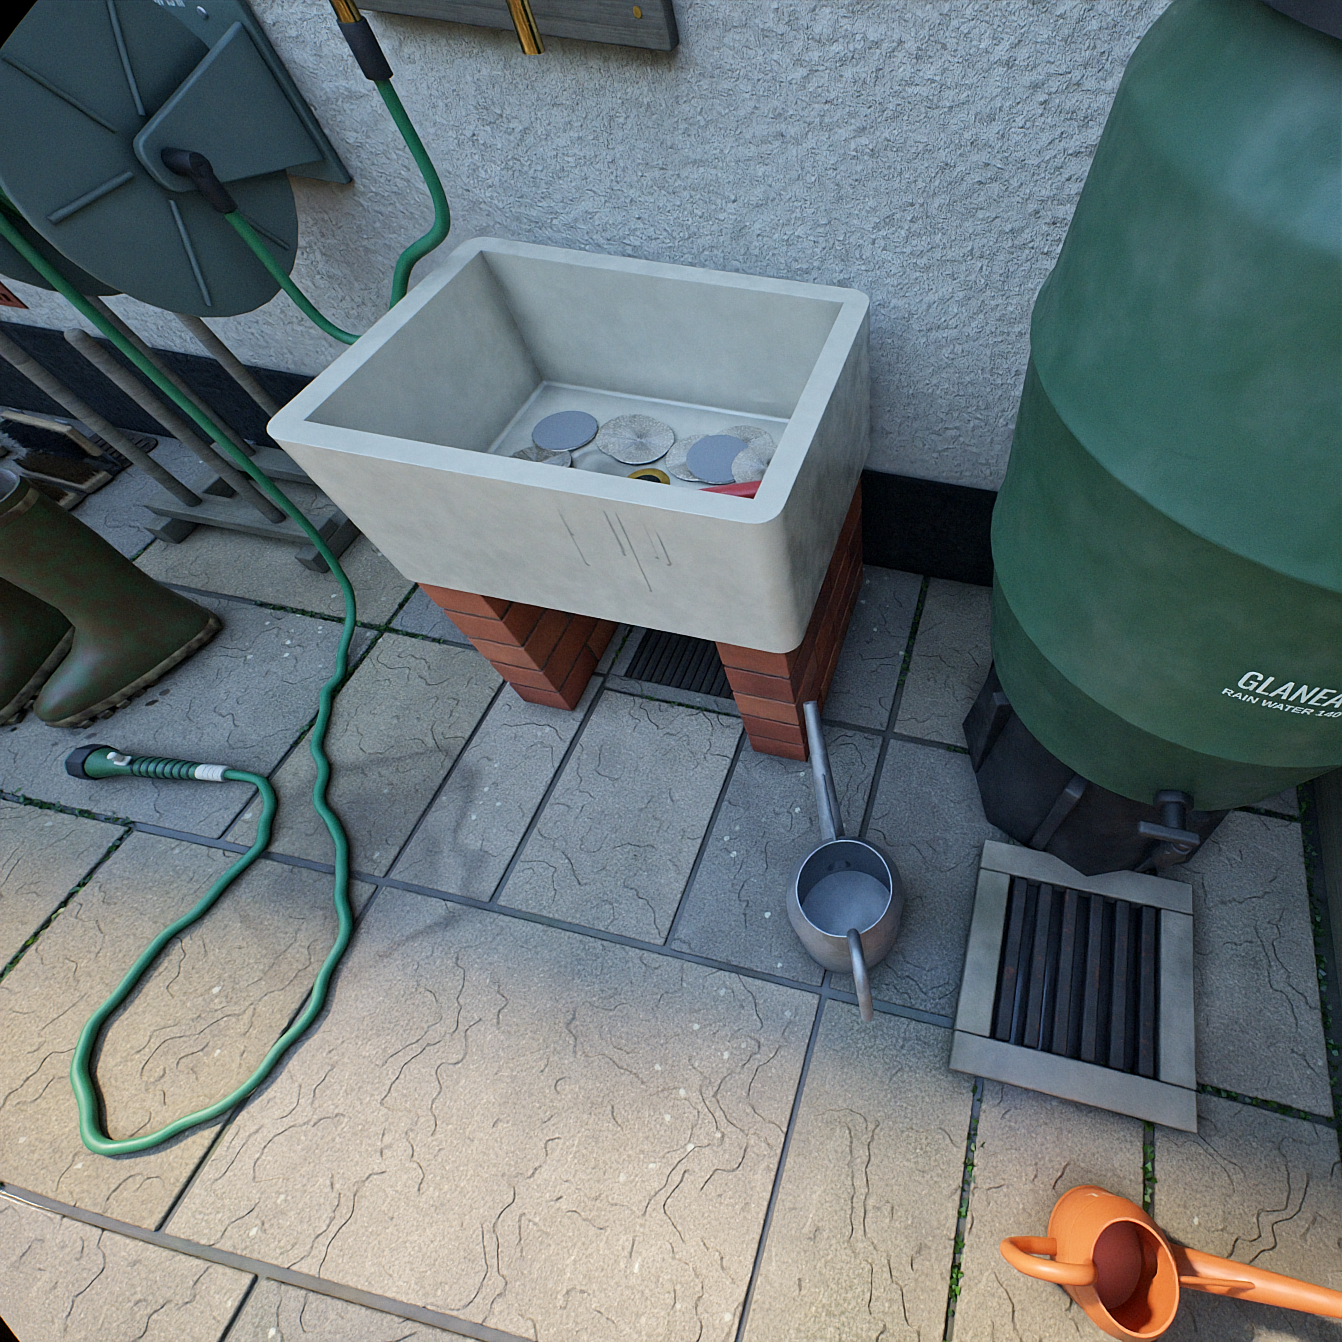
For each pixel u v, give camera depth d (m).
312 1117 0.944
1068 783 0.913
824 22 0.735
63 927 1.072
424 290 0.904
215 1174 0.913
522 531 0.794
